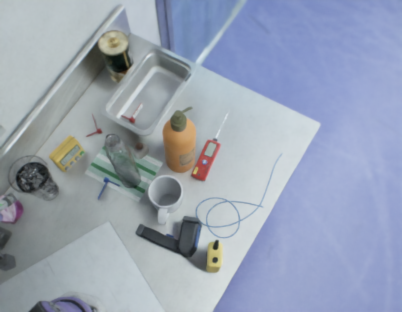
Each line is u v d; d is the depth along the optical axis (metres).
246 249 0.919
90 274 0.902
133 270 0.901
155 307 0.874
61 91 0.973
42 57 0.896
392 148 1.954
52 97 0.954
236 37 2.189
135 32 1.202
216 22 2.225
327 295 1.750
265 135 1.007
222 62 2.142
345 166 1.933
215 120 1.025
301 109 2.038
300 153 0.988
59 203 0.969
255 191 0.961
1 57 0.790
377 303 1.732
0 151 0.907
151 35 1.303
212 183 0.972
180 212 0.952
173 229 0.939
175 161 0.914
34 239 0.944
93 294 0.888
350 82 2.077
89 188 0.979
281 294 1.758
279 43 2.167
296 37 2.175
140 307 0.875
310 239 1.829
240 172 0.978
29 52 0.852
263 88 2.084
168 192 0.955
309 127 1.009
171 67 1.049
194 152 0.919
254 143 1.001
